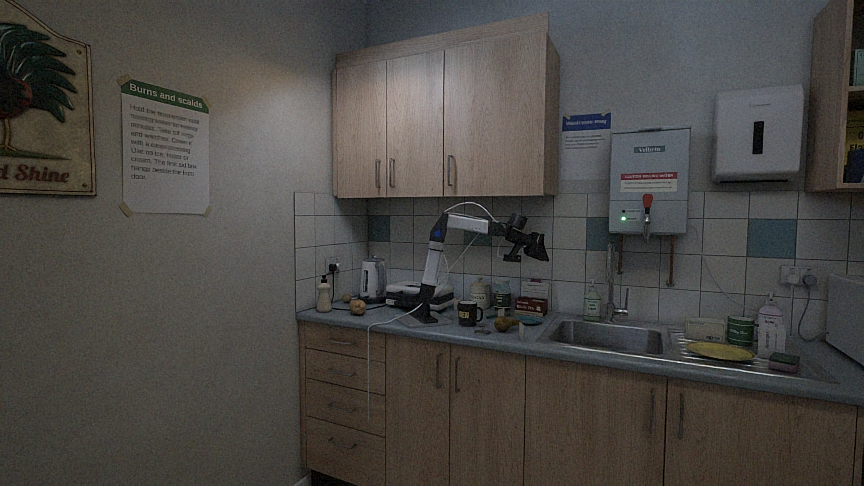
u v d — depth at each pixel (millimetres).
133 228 1367
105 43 1280
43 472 1177
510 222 1798
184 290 1526
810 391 1182
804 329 1645
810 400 1199
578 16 1958
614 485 1442
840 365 1355
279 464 1961
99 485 1302
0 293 1087
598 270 1966
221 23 1626
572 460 1500
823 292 1615
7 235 1096
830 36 1436
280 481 1970
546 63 1727
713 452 1309
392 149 2050
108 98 1292
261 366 1850
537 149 1746
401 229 2421
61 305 1203
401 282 2222
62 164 1182
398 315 1926
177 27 1475
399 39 2376
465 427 1677
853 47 1538
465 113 1876
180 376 1523
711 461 1313
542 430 1542
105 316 1303
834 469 1183
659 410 1370
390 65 2032
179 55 1484
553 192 1939
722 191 1742
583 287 1999
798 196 1635
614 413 1430
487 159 1842
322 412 2001
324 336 1973
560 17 1993
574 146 1993
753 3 1672
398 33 2377
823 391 1171
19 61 1091
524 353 1537
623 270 1914
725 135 1637
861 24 1526
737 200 1719
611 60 1906
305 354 2031
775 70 1652
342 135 2177
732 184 1731
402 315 1834
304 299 2062
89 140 1237
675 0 1787
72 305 1226
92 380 1277
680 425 1314
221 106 1637
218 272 1647
